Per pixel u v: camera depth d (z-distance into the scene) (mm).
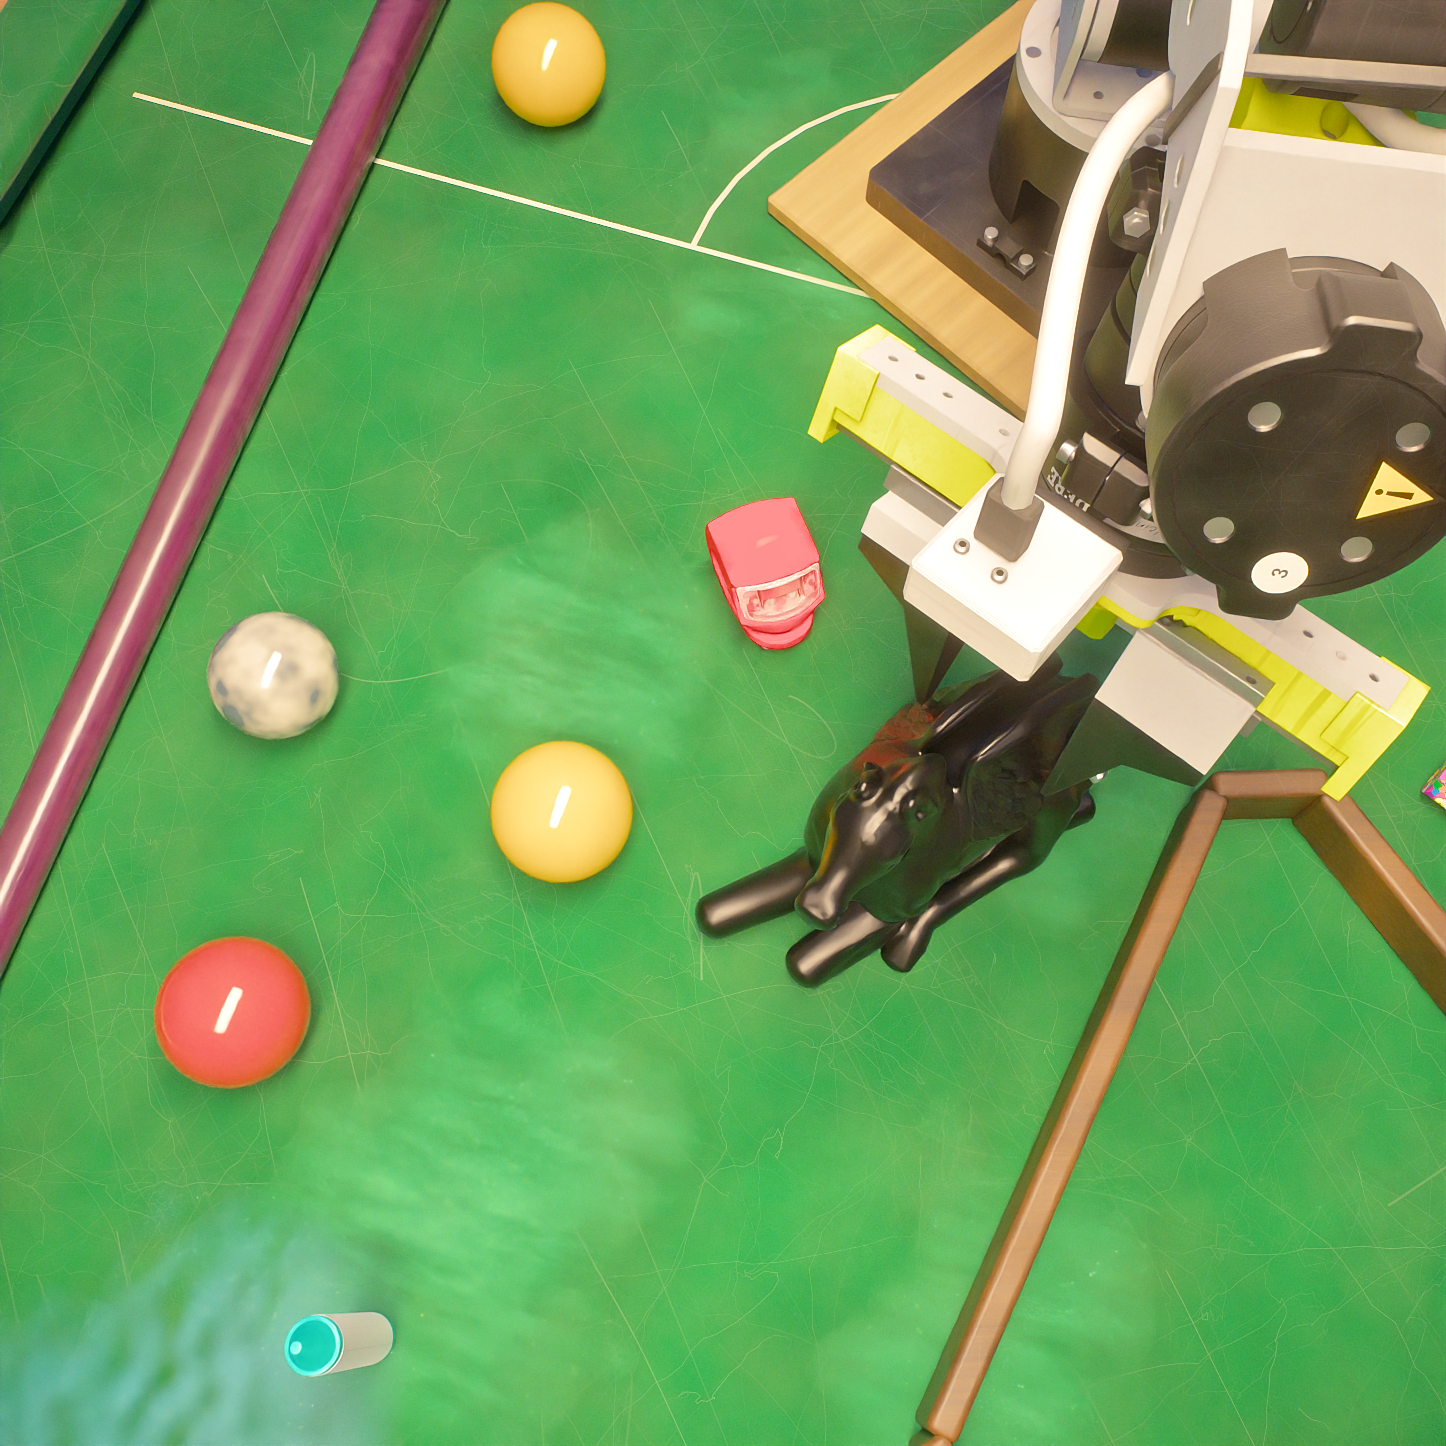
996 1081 518
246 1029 475
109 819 549
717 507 600
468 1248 496
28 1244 495
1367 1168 508
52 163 660
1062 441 378
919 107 664
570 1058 519
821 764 560
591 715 566
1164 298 304
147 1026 521
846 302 637
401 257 643
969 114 643
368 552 591
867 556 453
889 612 583
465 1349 484
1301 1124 513
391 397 617
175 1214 499
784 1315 489
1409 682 391
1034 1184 477
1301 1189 505
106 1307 488
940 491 434
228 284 637
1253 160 288
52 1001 524
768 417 616
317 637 538
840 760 561
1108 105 552
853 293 639
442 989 527
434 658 574
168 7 694
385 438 610
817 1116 513
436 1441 474
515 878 542
